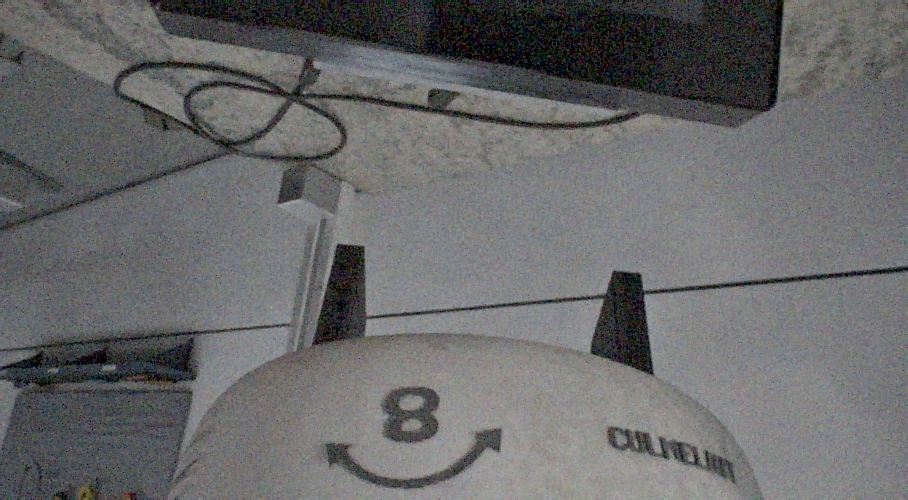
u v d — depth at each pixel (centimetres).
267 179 260.3
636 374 9.3
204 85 58.1
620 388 8.9
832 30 43.7
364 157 67.2
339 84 56.1
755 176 150.0
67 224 356.7
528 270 178.1
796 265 139.7
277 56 53.5
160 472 244.0
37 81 248.2
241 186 269.5
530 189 185.3
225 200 273.5
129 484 256.1
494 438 7.9
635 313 11.4
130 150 291.6
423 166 67.5
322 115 59.4
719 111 25.1
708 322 146.8
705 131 160.0
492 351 8.9
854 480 123.3
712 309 147.1
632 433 8.4
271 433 8.4
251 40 23.7
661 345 151.5
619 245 164.6
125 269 305.8
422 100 56.8
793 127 148.1
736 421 137.8
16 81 249.9
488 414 8.2
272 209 252.8
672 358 149.2
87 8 50.7
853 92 142.8
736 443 9.7
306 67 52.8
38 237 374.4
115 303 302.2
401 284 203.3
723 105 24.5
